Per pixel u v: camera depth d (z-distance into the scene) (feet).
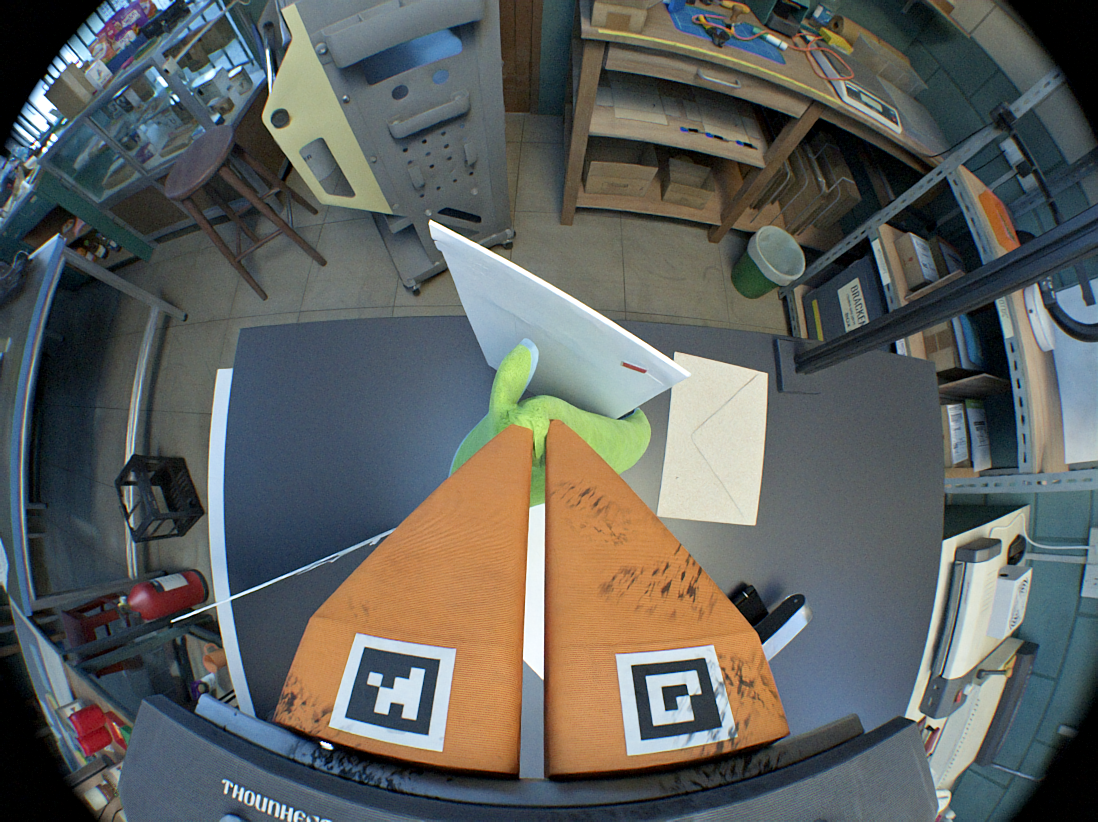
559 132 4.550
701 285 4.308
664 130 2.854
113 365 3.631
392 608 0.196
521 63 3.627
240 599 1.016
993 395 2.106
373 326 1.190
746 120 2.974
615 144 3.654
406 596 0.206
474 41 1.541
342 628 0.176
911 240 2.246
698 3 1.924
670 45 1.729
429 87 1.742
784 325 4.321
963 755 0.964
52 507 3.032
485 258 0.463
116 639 1.792
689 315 4.238
